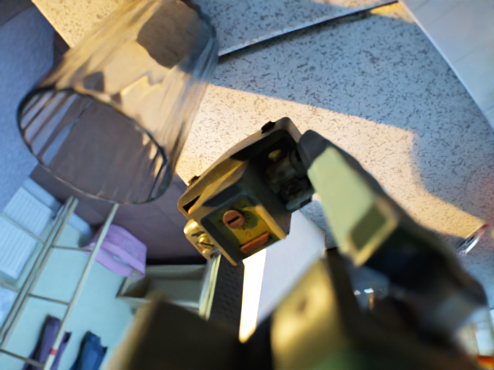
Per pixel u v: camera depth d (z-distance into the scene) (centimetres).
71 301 162.7
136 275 264.9
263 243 15.0
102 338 247.5
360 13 15.0
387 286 29.7
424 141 20.5
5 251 181.8
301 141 14.6
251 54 17.9
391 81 17.5
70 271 233.7
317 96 19.4
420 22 13.6
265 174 15.4
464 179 22.5
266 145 15.9
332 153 10.2
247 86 19.7
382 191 7.9
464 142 19.8
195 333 5.5
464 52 14.2
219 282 15.6
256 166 16.1
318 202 28.1
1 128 76.8
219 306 14.1
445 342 5.0
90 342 222.3
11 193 101.2
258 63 18.3
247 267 24.3
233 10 15.9
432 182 23.5
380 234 5.5
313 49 16.9
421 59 16.0
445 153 20.9
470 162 21.1
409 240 5.4
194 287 279.7
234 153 16.4
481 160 20.7
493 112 16.4
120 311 271.7
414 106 18.5
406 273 5.7
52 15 17.2
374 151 22.1
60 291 222.0
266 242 14.9
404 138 20.6
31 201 204.1
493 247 29.4
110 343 253.7
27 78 78.9
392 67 16.8
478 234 27.4
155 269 279.4
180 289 284.9
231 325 13.4
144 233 248.5
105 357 245.5
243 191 13.9
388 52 16.1
